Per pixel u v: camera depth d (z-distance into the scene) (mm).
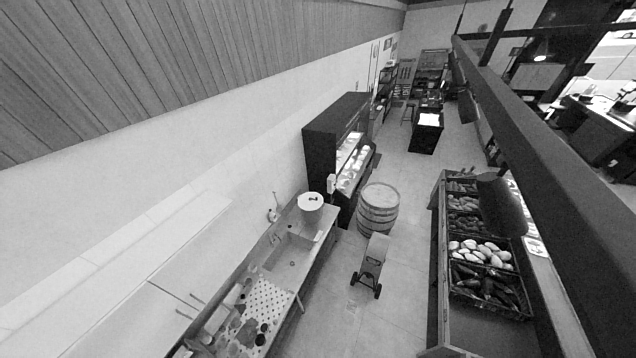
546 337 1419
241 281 1977
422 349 2090
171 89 1034
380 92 6487
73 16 699
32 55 646
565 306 1431
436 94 6233
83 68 750
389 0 4555
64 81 723
